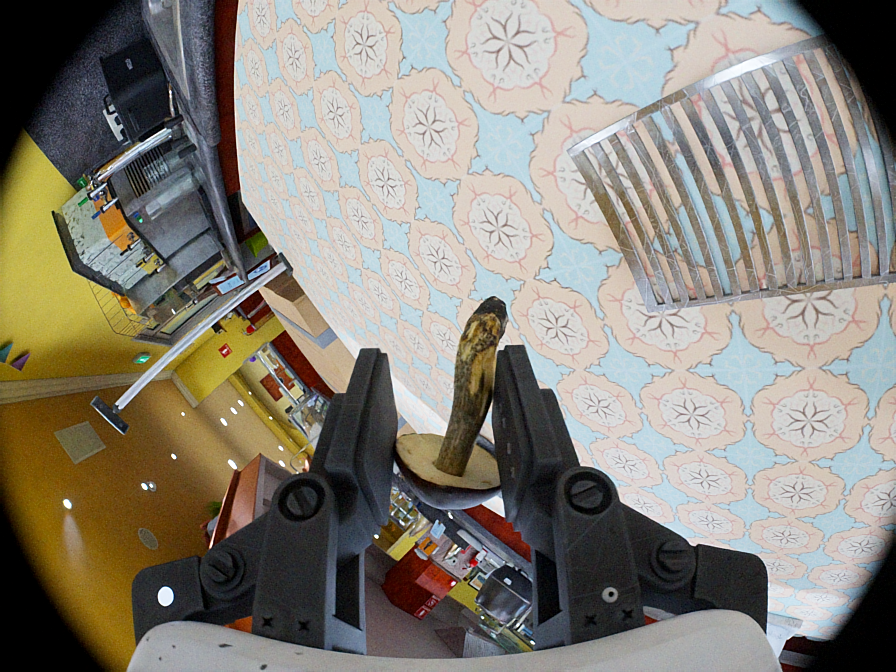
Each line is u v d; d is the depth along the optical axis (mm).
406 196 289
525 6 110
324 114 280
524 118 163
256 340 5532
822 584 154
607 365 252
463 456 90
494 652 3725
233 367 5272
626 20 89
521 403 69
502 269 268
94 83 397
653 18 80
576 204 181
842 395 105
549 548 59
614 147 139
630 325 210
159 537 1672
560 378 309
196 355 4908
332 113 271
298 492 54
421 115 210
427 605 3964
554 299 249
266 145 425
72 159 542
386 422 83
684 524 306
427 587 4010
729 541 257
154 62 435
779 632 220
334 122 279
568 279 226
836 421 113
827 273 88
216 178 723
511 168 195
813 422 129
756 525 212
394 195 300
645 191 143
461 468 91
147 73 431
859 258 71
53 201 581
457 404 93
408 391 743
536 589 56
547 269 234
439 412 679
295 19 198
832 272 86
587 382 284
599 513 51
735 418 181
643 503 344
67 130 430
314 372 6079
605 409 289
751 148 89
